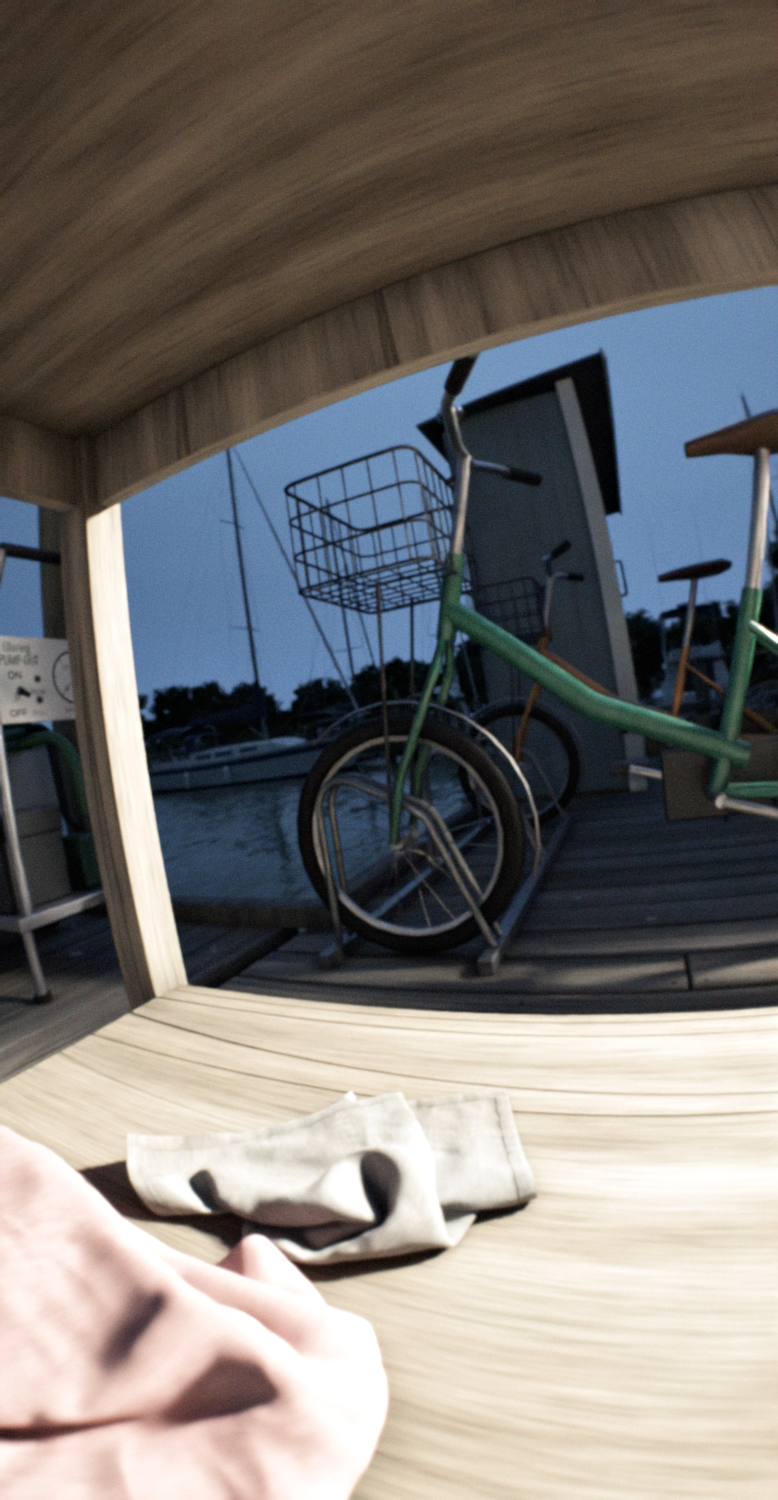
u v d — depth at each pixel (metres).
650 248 0.301
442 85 0.207
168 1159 0.281
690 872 1.366
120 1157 0.289
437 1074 0.355
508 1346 0.150
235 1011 0.492
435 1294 0.182
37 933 1.644
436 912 1.440
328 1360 0.135
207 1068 0.394
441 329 0.373
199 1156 0.288
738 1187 0.198
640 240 0.303
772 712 1.907
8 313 0.326
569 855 1.769
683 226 0.288
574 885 1.462
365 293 0.394
